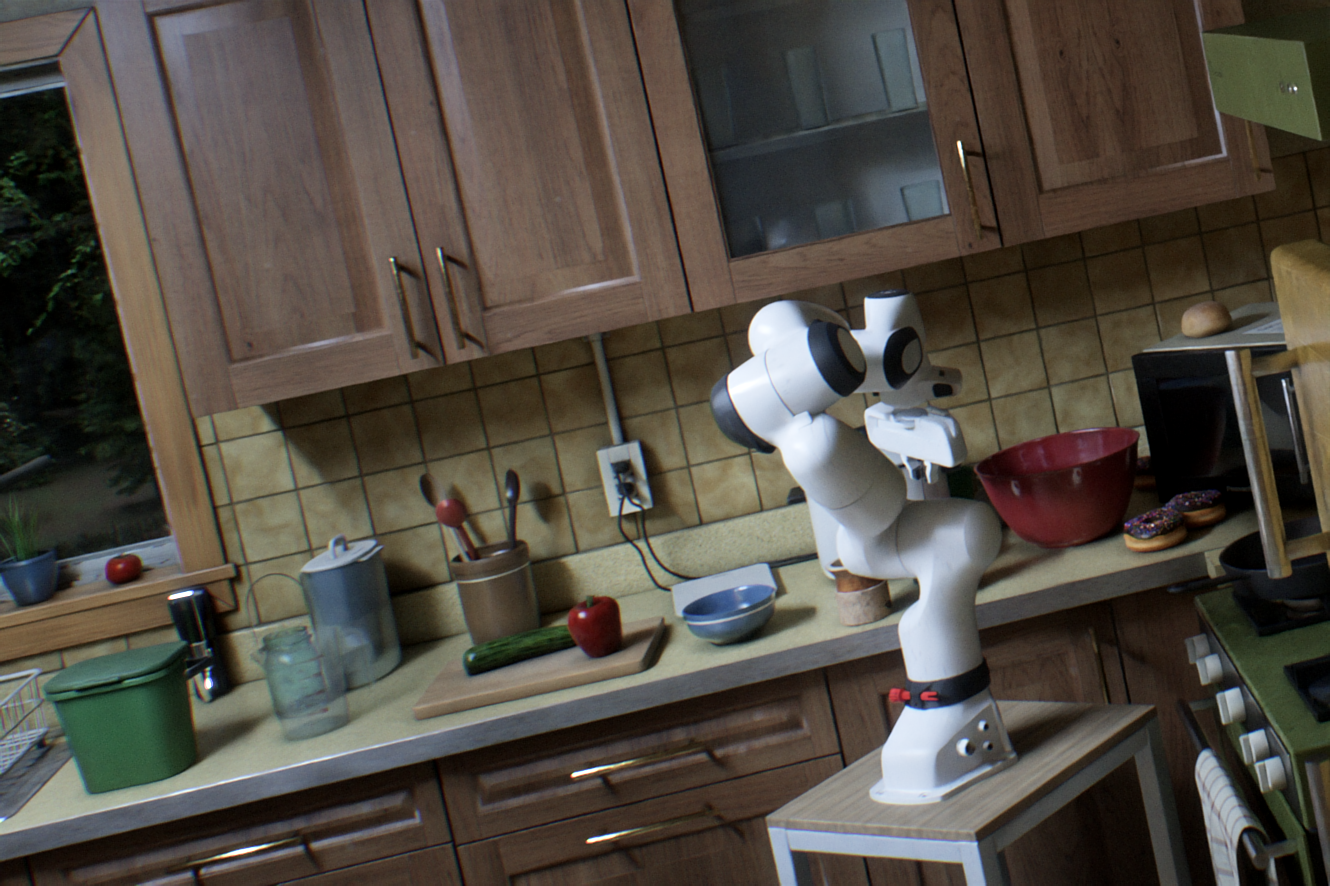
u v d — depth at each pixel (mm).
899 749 3257
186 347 3690
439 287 3754
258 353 3718
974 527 3248
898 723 3302
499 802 3583
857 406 4218
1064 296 4274
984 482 3896
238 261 3698
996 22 3890
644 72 3792
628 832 3571
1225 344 3919
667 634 3827
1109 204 3943
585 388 4130
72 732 3511
